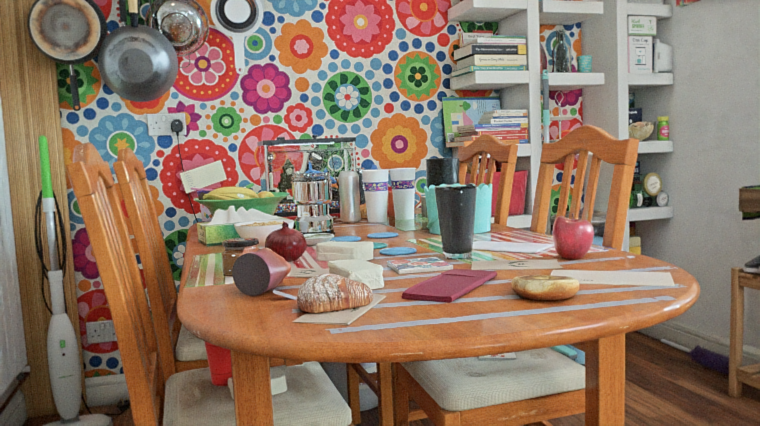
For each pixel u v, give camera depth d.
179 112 2.532
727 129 2.589
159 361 1.475
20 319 2.213
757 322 2.507
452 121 2.840
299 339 0.780
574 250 1.222
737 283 2.277
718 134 2.637
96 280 2.494
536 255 1.296
